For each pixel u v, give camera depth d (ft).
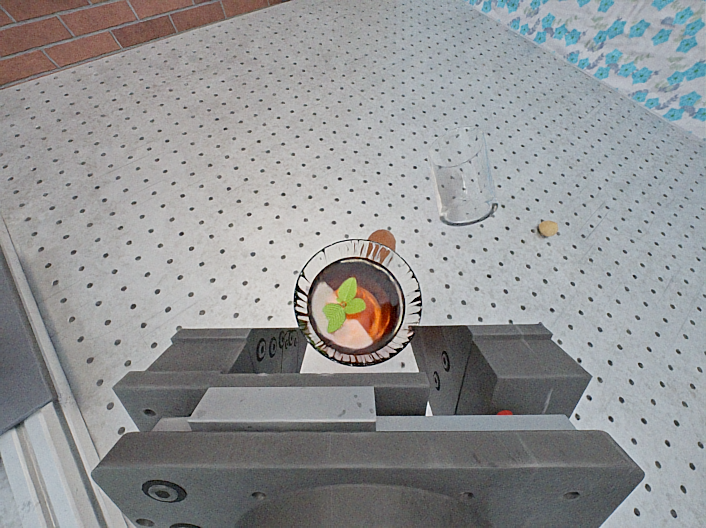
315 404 0.168
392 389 0.181
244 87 1.248
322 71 1.346
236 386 0.183
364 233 0.960
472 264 0.940
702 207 1.148
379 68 1.394
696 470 0.721
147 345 0.750
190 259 0.868
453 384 0.288
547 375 0.198
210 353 0.231
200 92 1.211
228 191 0.992
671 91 1.320
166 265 0.853
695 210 1.137
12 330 0.634
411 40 1.535
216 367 0.215
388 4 1.697
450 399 0.299
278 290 0.847
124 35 2.854
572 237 1.024
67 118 1.085
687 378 0.827
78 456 0.604
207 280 0.843
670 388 0.810
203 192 0.982
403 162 1.122
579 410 0.764
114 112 1.119
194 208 0.950
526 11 1.568
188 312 0.797
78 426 0.640
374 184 1.060
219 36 1.408
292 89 1.268
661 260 1.011
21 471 0.542
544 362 0.211
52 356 0.703
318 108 1.225
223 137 1.105
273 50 1.391
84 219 0.899
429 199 1.061
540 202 1.087
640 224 1.079
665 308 0.925
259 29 1.464
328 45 1.449
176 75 1.249
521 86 1.425
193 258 0.870
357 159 1.109
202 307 0.806
